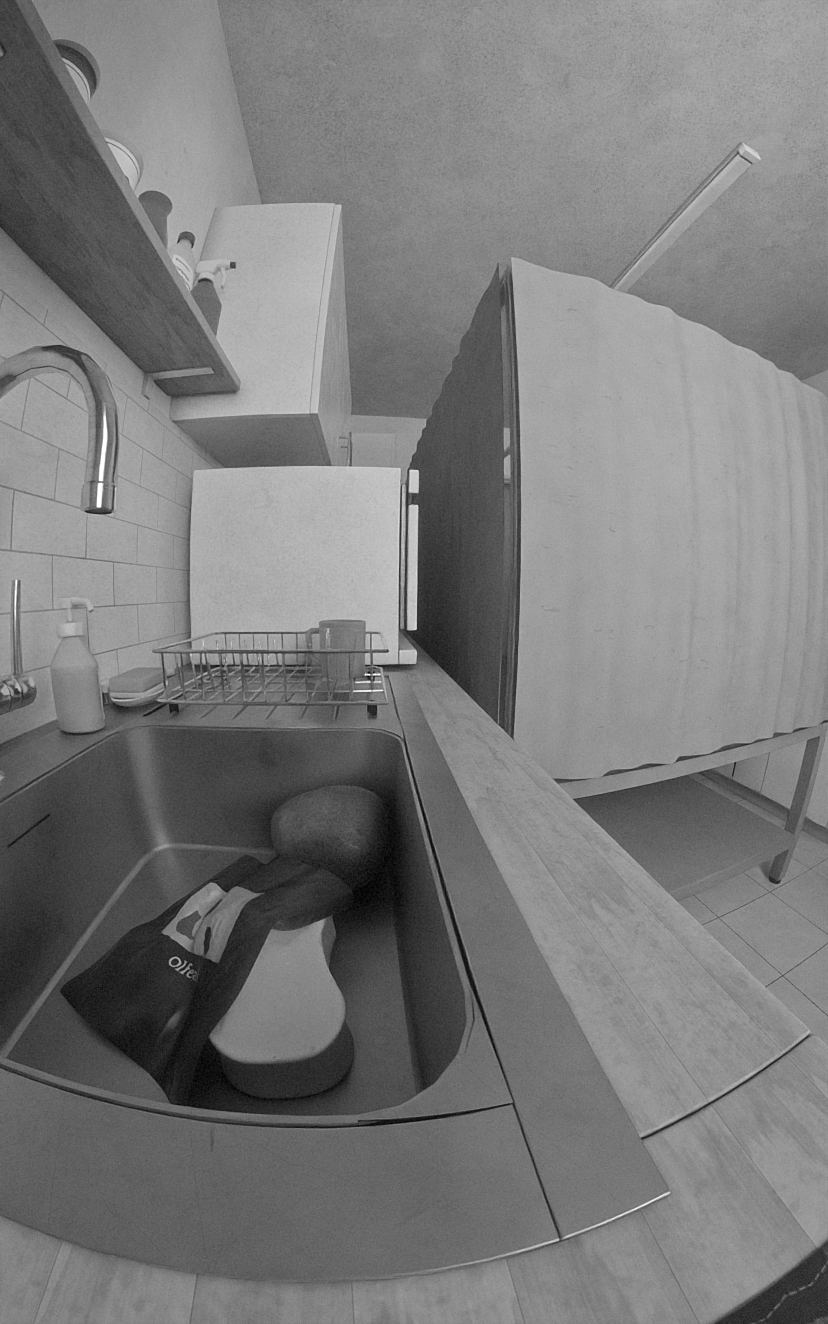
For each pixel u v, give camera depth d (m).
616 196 0.816
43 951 0.192
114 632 0.547
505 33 0.342
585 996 0.120
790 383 0.765
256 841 0.440
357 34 0.346
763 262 0.895
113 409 0.203
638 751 0.758
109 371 0.443
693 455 0.717
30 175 0.135
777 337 1.290
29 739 0.324
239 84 0.430
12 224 0.174
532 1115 0.072
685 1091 0.070
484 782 0.329
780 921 0.865
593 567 0.688
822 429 0.802
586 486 0.673
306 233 0.661
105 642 0.521
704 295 1.187
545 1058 0.093
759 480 0.765
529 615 0.675
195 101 0.349
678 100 0.423
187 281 0.469
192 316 0.430
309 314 0.695
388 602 0.819
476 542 0.840
